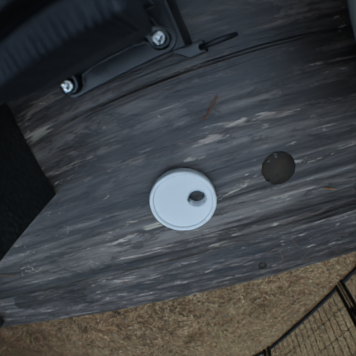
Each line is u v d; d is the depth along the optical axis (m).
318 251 0.580
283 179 0.149
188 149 0.144
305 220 0.167
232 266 0.611
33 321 0.783
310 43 0.110
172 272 0.627
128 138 0.142
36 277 0.207
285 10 0.103
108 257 0.190
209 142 0.142
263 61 0.117
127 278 0.644
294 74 0.119
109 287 0.666
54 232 0.179
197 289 0.658
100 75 0.092
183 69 0.121
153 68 0.121
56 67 0.051
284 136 0.137
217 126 0.137
